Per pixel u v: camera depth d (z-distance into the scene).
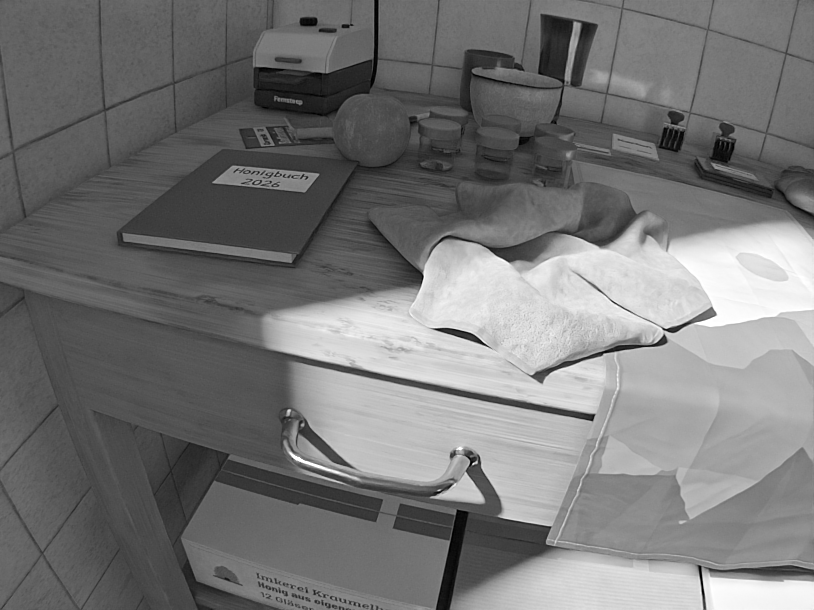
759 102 0.846
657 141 0.836
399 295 0.394
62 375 0.482
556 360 0.334
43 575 0.571
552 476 0.395
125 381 0.440
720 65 0.834
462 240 0.405
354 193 0.542
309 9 0.928
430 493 0.368
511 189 0.445
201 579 0.800
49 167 0.516
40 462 0.565
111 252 0.409
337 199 0.521
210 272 0.397
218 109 0.849
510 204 0.428
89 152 0.576
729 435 0.331
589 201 0.519
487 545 0.793
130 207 0.480
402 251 0.426
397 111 0.570
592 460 0.362
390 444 0.409
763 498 0.349
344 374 0.384
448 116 0.635
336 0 0.912
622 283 0.393
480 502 0.423
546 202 0.447
